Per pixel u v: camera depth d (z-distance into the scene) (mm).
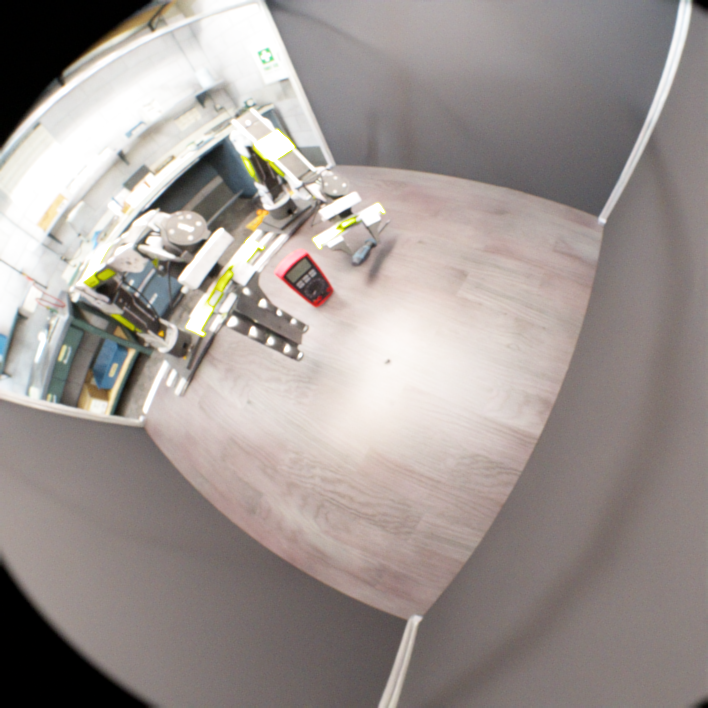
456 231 726
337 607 381
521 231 707
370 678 189
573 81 318
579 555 178
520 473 512
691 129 169
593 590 127
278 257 772
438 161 769
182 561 281
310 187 503
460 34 275
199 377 665
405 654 272
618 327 372
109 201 1014
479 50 315
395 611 420
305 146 1914
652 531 121
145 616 103
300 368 637
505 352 599
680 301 213
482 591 291
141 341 1756
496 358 597
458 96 487
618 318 384
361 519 509
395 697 143
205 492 550
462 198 774
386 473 540
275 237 809
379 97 548
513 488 498
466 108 522
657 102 248
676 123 210
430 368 604
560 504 281
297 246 777
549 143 539
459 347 613
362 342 641
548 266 661
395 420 575
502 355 597
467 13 201
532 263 668
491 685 94
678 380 182
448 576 448
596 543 170
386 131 692
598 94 322
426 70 418
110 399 1375
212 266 277
